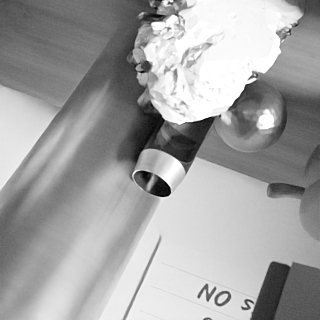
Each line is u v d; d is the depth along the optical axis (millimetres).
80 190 286
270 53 268
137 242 311
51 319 257
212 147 436
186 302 430
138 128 314
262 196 490
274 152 414
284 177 429
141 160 294
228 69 261
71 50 421
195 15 263
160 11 280
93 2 381
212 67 259
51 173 290
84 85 336
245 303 432
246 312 428
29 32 425
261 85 354
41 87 466
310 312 53
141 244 458
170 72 263
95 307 279
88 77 342
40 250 266
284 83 367
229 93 265
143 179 305
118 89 325
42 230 271
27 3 405
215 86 262
